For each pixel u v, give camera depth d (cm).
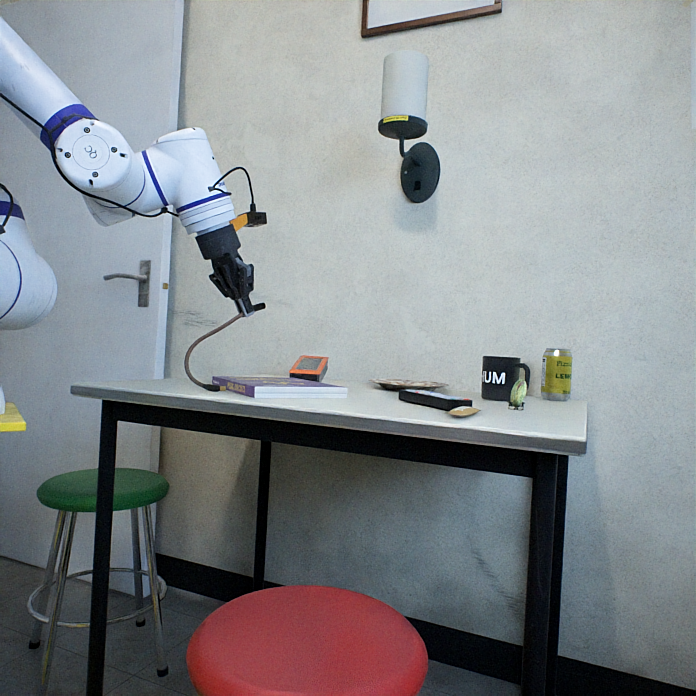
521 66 145.6
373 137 161.9
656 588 130.9
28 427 198.8
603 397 136.3
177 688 133.3
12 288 87.1
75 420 189.6
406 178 155.8
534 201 143.7
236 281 108.0
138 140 180.9
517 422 83.8
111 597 177.4
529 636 77.3
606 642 134.9
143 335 178.4
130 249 181.4
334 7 167.8
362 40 163.9
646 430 132.4
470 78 150.9
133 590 177.9
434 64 155.0
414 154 155.0
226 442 180.1
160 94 177.7
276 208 174.4
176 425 103.3
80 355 189.3
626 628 133.3
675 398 130.2
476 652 146.9
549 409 107.6
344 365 164.0
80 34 192.4
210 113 185.3
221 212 99.7
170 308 190.4
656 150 132.8
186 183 96.9
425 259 154.9
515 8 146.5
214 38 185.3
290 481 170.5
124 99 183.7
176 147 95.2
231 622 74.0
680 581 129.0
